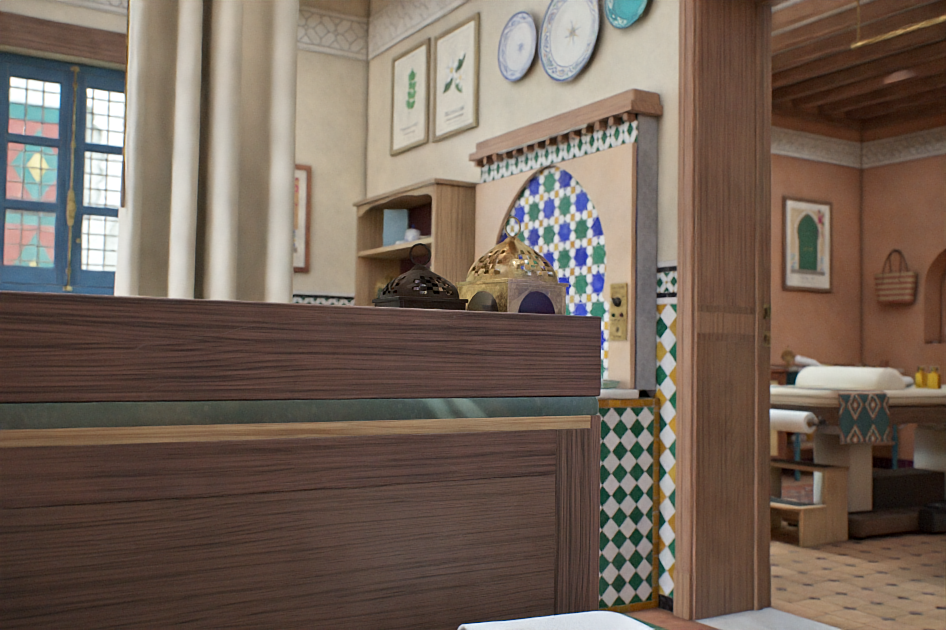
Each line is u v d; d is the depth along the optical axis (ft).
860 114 24.887
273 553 4.061
